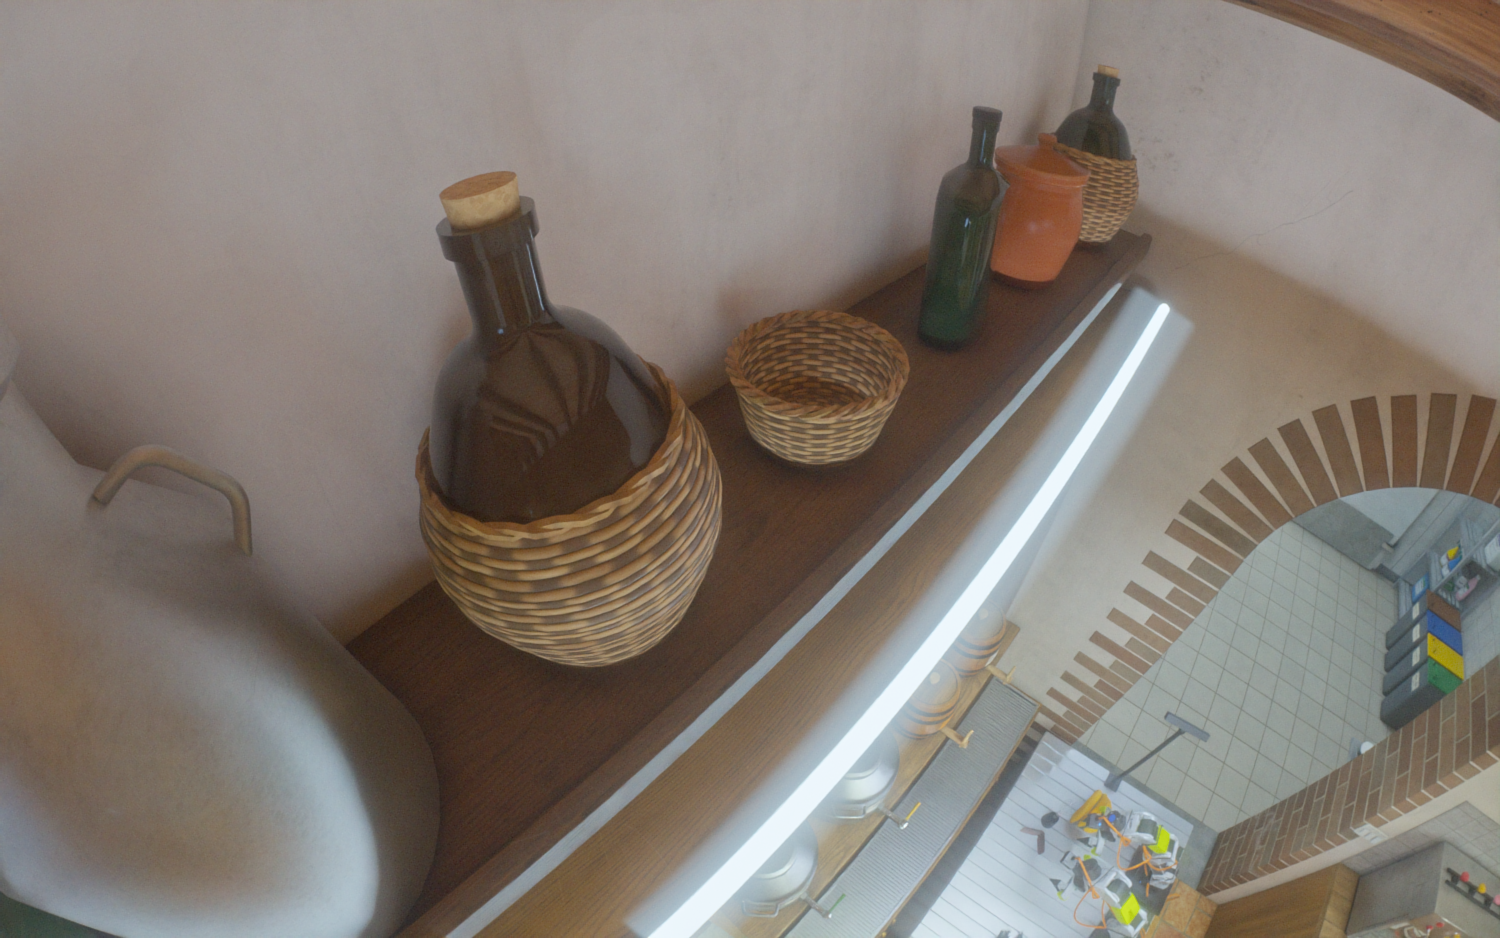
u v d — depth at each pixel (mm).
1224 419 1229
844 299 801
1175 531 1482
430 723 404
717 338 647
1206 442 1295
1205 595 1497
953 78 723
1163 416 1353
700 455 384
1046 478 788
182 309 247
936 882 2367
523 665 444
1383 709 2586
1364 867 1348
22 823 95
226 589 205
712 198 538
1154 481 1464
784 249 655
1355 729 2574
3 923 121
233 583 210
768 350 634
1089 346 1052
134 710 143
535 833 342
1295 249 914
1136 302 1194
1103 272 935
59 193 158
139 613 159
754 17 451
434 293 383
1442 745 1103
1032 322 799
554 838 343
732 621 475
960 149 835
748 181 560
